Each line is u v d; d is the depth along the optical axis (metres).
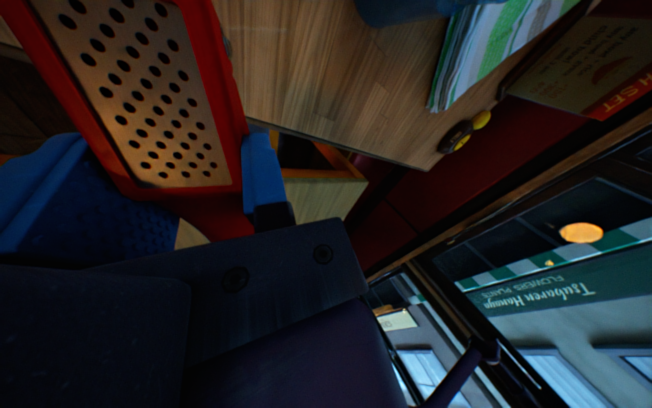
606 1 0.381
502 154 0.551
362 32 0.117
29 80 0.370
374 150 0.241
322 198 0.246
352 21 0.109
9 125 0.402
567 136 0.463
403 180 0.856
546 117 0.470
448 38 0.148
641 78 0.196
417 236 0.846
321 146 0.356
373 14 0.112
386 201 0.972
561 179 0.513
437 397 0.289
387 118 0.200
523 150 0.512
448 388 0.295
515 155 0.527
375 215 1.045
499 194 0.605
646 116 0.318
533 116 0.488
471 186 0.629
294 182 0.189
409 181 0.830
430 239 0.734
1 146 0.420
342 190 0.258
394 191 0.909
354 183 0.260
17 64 0.350
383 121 0.201
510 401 0.636
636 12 0.357
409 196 0.841
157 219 0.059
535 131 0.489
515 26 0.170
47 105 0.407
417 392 1.087
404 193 0.861
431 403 0.284
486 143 0.579
